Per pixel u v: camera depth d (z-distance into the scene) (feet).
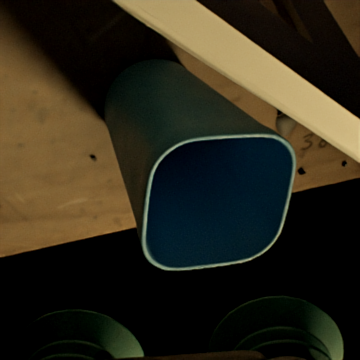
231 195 1.086
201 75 1.205
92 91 1.154
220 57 0.417
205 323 5.232
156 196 1.095
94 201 1.268
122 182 1.266
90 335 0.540
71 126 1.175
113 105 1.092
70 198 1.248
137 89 1.047
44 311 3.404
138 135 0.952
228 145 1.107
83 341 0.528
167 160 1.184
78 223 1.281
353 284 5.552
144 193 0.889
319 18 0.617
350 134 0.479
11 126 1.139
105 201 1.275
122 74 1.123
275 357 0.501
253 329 0.538
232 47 0.414
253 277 5.135
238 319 0.543
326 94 0.454
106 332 0.544
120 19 1.106
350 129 0.476
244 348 0.527
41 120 1.150
